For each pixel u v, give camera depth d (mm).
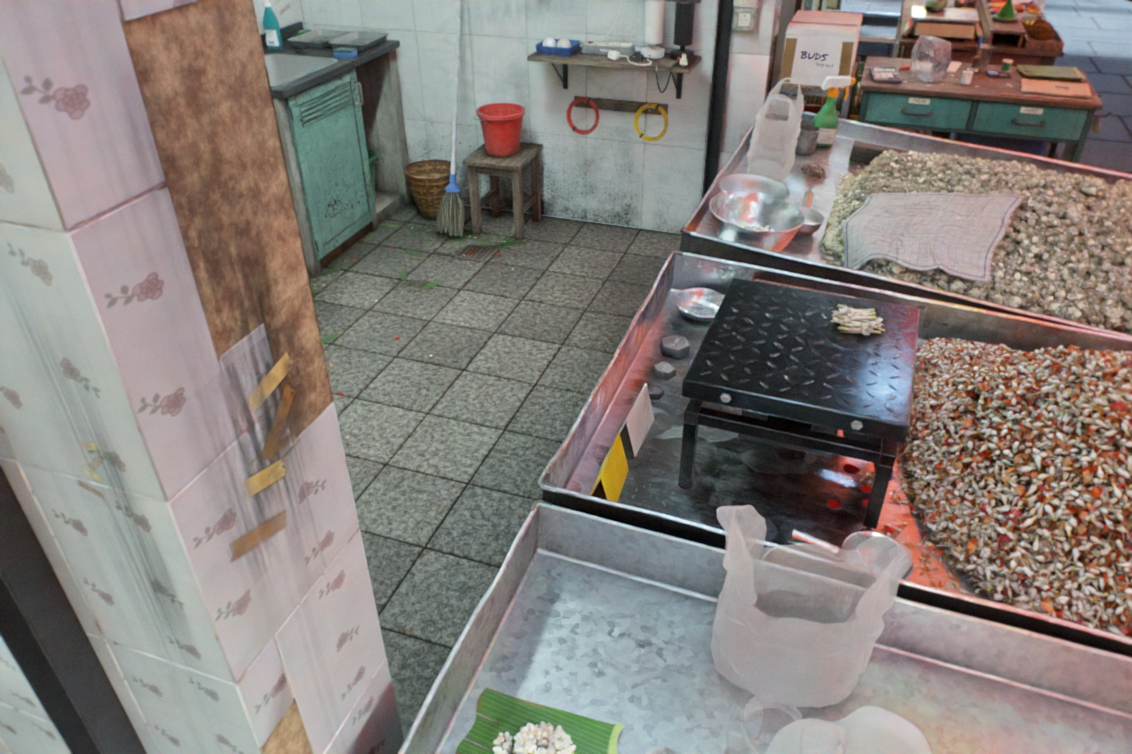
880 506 1302
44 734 1017
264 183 684
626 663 1149
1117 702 1106
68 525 715
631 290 3778
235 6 617
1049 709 1115
